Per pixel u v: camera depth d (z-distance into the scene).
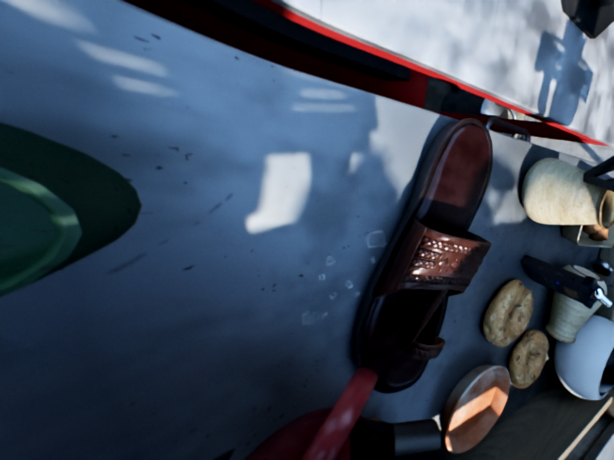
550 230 0.539
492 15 0.345
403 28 0.273
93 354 0.201
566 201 0.403
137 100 0.184
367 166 0.274
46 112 0.177
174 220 0.197
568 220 0.419
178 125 0.191
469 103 1.249
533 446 0.517
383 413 0.347
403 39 0.276
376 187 0.285
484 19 0.338
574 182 0.404
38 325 0.191
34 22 0.174
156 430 0.225
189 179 0.196
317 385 0.282
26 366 0.194
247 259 0.222
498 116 1.371
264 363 0.246
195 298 0.211
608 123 0.625
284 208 0.232
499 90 0.378
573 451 0.614
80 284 0.191
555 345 0.628
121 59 0.181
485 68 0.354
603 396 0.609
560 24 0.440
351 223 0.275
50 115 0.177
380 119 0.274
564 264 0.609
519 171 0.437
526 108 0.428
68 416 0.206
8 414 0.198
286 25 0.636
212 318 0.219
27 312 0.188
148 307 0.203
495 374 0.494
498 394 0.504
